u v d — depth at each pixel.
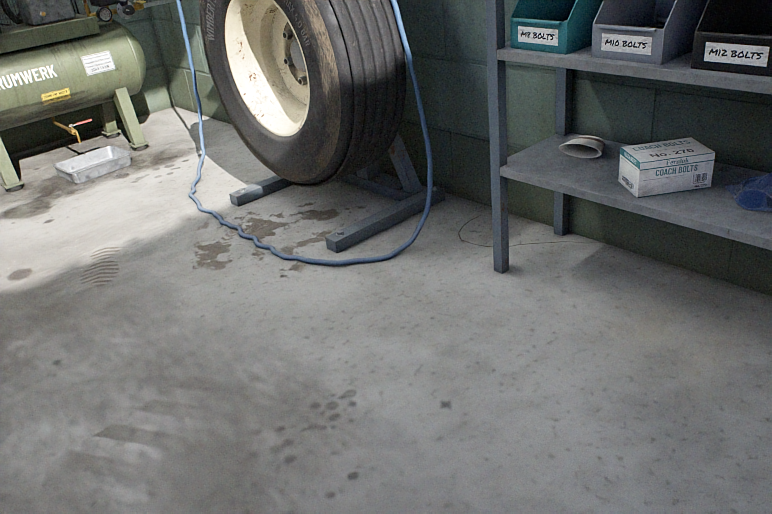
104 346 1.675
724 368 1.380
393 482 1.204
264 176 2.585
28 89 2.656
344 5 1.700
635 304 1.607
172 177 2.676
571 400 1.342
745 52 1.153
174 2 3.173
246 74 2.142
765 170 1.479
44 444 1.383
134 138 2.992
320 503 1.179
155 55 3.476
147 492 1.241
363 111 1.796
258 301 1.789
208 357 1.591
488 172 2.101
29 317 1.835
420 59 2.126
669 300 1.607
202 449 1.325
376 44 1.752
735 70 1.177
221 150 2.906
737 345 1.439
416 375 1.457
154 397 1.481
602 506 1.115
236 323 1.707
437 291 1.745
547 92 1.821
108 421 1.426
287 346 1.598
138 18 3.366
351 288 1.800
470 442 1.270
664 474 1.160
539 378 1.409
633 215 1.774
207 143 3.010
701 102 1.525
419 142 2.285
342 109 1.780
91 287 1.948
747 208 1.327
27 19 2.719
